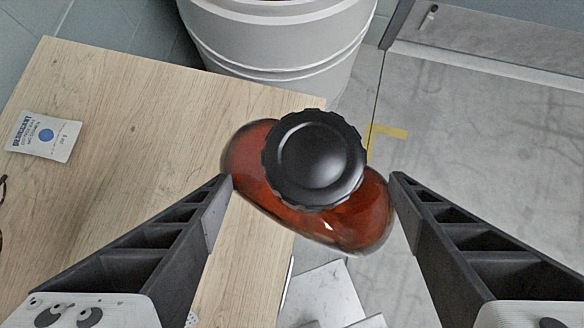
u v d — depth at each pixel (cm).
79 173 49.6
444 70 152.2
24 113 50.9
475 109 147.0
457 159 140.4
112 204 48.3
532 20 126.1
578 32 126.1
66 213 47.9
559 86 150.6
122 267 7.7
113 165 50.0
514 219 133.6
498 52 146.6
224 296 45.1
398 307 123.8
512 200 135.8
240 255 46.6
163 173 49.8
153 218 9.2
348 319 121.2
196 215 9.3
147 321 6.2
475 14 129.6
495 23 131.5
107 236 47.1
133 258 7.6
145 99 53.1
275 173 8.7
